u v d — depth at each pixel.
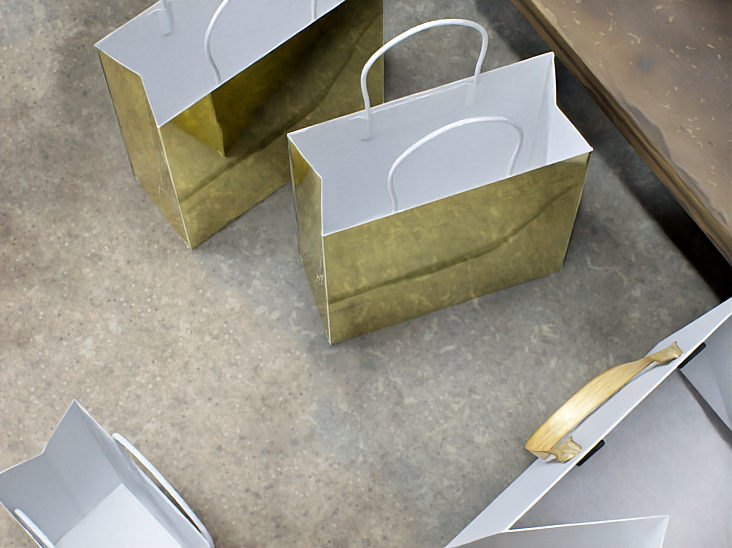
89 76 1.410
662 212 1.372
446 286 1.301
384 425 1.316
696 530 1.285
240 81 1.185
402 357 1.333
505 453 1.309
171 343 1.337
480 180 1.349
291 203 1.374
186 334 1.339
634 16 1.221
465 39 1.421
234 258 1.359
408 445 1.311
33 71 1.411
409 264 1.235
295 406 1.321
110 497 1.295
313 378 1.328
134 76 1.179
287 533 1.289
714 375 1.239
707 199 1.176
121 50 1.210
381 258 1.207
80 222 1.369
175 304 1.347
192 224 1.321
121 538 1.285
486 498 1.298
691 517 1.288
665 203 1.374
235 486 1.301
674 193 1.207
